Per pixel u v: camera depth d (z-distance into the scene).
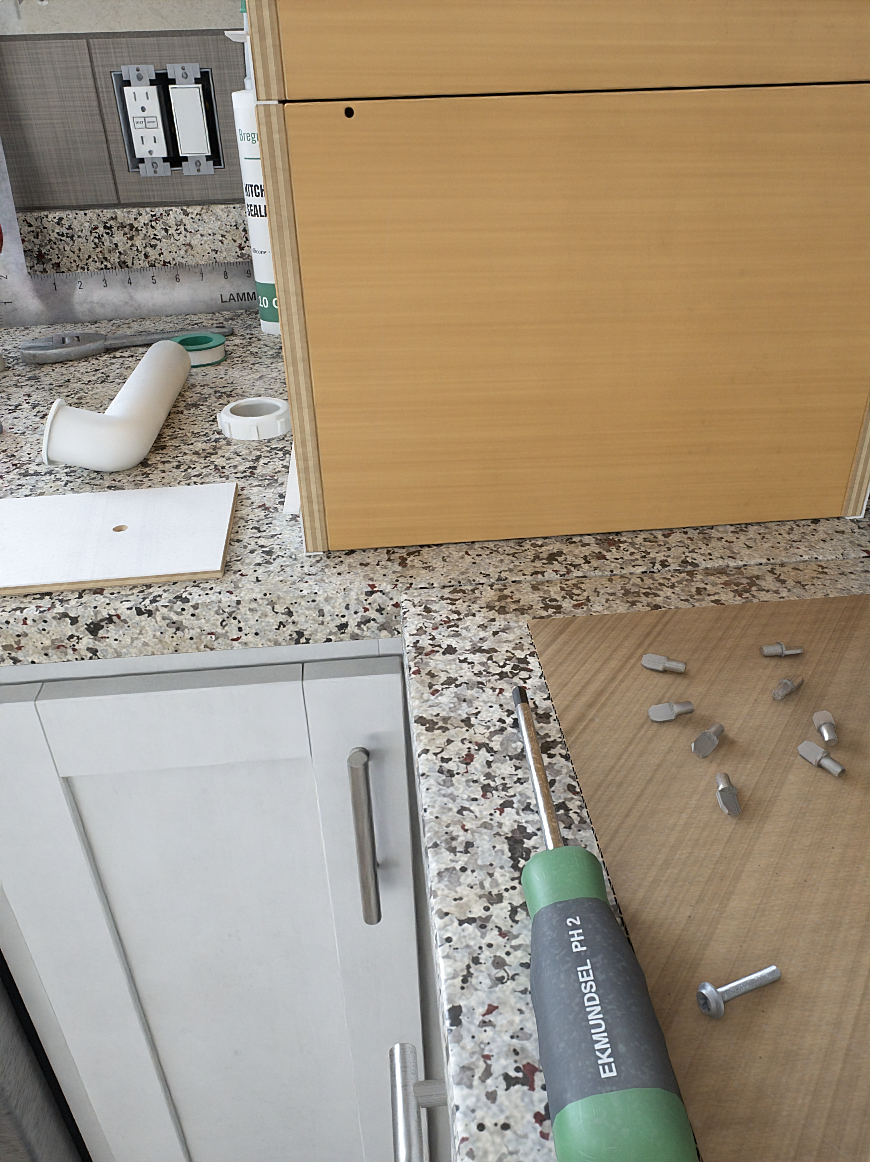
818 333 0.454
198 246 0.984
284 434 0.650
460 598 0.449
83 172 0.948
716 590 0.449
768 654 0.389
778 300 0.443
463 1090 0.236
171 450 0.629
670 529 0.507
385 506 0.481
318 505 0.477
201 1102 0.709
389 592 0.460
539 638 0.410
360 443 0.461
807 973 0.259
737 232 0.424
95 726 0.499
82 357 0.826
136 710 0.496
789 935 0.270
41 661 0.462
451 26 0.374
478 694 0.381
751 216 0.421
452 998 0.259
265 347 0.846
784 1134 0.221
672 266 0.430
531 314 0.435
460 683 0.388
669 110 0.394
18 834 0.535
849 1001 0.250
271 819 0.559
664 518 0.501
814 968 0.260
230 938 0.612
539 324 0.438
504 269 0.423
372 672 0.502
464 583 0.463
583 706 0.367
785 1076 0.233
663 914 0.278
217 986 0.637
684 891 0.285
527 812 0.322
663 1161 0.192
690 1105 0.228
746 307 0.443
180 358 0.727
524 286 0.428
